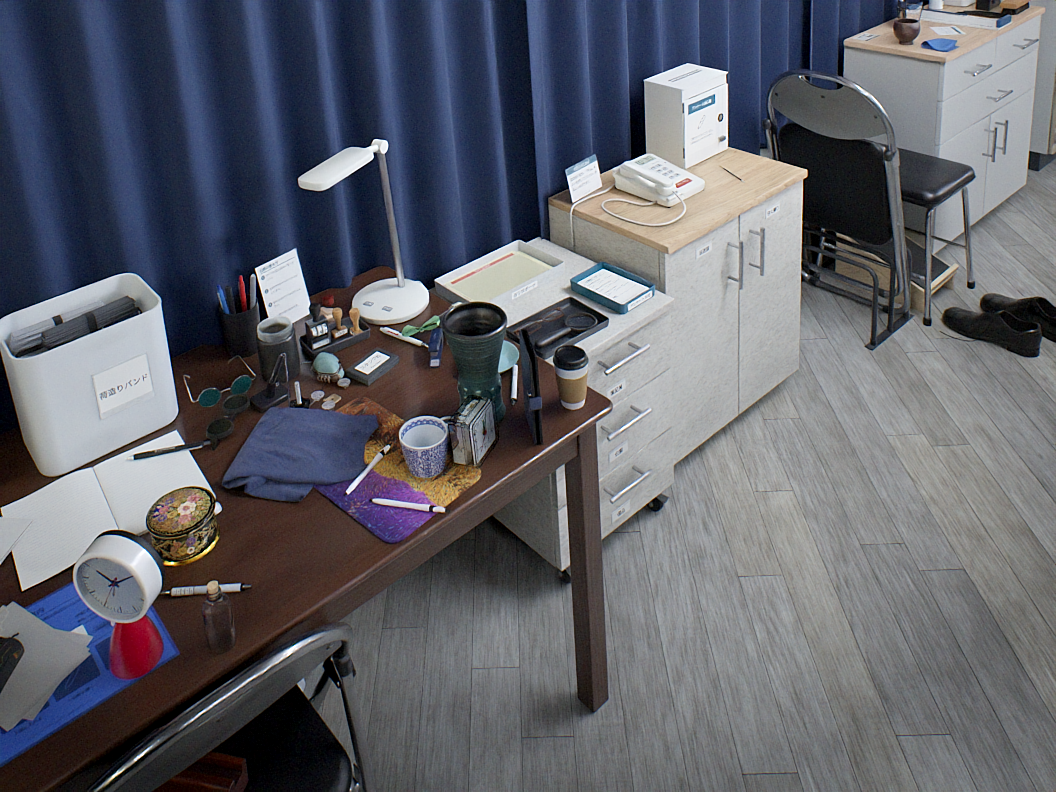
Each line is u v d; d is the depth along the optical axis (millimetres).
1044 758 1774
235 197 2073
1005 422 2655
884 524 2339
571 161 2720
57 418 1651
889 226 2995
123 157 1857
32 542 1526
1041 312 3011
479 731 1910
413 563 1530
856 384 2865
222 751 1438
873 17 3673
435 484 1582
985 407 2722
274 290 2069
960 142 3426
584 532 1804
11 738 1204
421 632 2144
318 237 2209
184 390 1895
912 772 1769
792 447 2625
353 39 2179
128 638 1268
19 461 1725
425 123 2338
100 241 1872
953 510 2365
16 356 1717
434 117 2333
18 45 1731
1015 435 2603
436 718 1944
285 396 1833
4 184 1729
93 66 1773
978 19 3604
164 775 1229
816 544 2296
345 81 2214
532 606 2188
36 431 1646
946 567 2203
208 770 1380
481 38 2392
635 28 2831
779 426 2712
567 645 2083
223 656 1298
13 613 1390
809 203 3192
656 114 2764
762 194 2546
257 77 1997
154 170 1949
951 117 3341
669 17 2924
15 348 1734
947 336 3062
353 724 1428
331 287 2240
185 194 1951
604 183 2691
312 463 1625
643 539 2353
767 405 2804
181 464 1673
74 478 1654
